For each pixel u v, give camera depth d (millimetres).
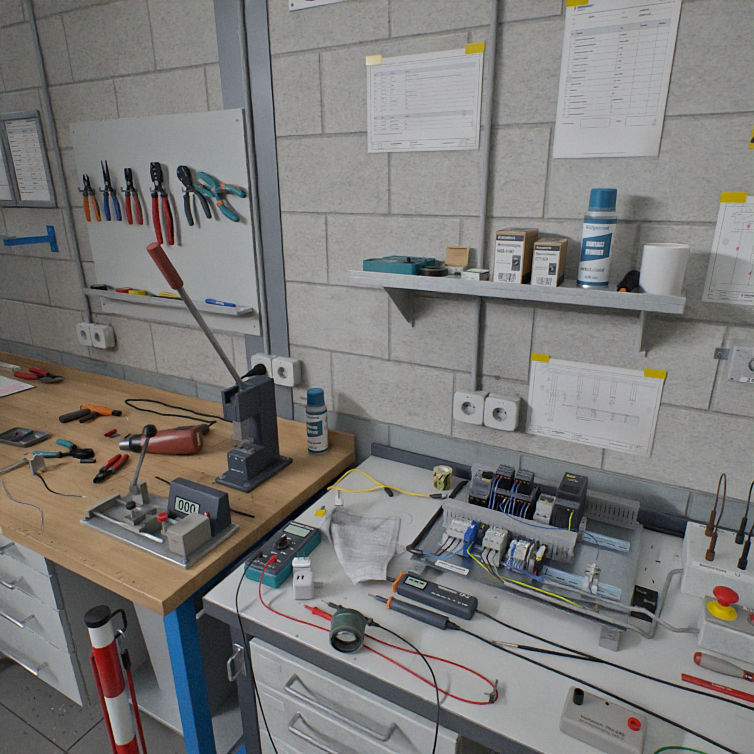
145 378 2142
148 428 1264
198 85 1608
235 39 1497
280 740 1192
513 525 1194
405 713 978
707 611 975
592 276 1149
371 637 1002
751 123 1034
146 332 2057
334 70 1395
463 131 1286
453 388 1507
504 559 1174
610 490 1380
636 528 1277
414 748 984
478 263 1348
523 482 1262
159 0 1584
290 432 1811
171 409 2023
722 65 1029
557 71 1160
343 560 1194
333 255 1563
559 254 1132
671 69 1067
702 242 1128
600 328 1275
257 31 1459
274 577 1117
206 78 1588
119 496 1410
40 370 2373
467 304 1414
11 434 1823
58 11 1783
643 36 1070
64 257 2158
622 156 1148
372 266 1319
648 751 804
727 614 963
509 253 1172
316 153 1491
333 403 1727
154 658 1653
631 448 1321
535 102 1198
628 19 1073
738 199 1075
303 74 1439
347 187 1477
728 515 1264
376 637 1008
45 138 2000
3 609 1689
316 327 1669
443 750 949
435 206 1376
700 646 979
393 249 1467
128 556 1230
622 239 1197
